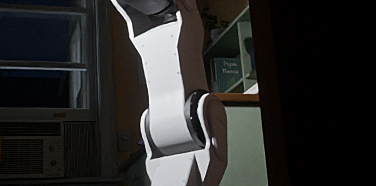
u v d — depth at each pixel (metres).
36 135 3.034
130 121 3.261
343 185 0.450
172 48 1.387
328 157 0.452
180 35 1.383
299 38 0.475
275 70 0.460
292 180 0.436
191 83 1.400
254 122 1.759
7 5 3.301
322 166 0.448
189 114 1.340
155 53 1.414
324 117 0.461
